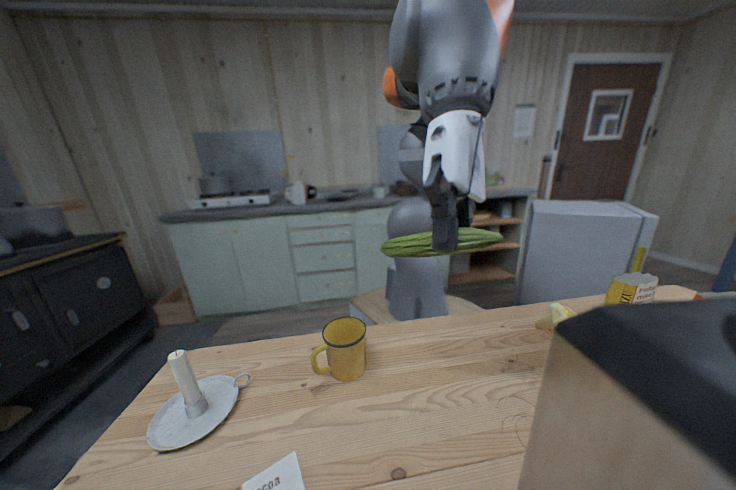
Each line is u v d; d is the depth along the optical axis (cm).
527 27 204.9
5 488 90.7
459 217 33.3
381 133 214.2
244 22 178.4
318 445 33.9
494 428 34.8
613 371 15.6
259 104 195.6
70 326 118.4
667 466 12.8
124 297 148.3
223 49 181.0
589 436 17.5
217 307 182.6
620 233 108.1
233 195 185.9
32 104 166.7
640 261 107.5
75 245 123.7
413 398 40.0
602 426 16.4
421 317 83.4
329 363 43.9
